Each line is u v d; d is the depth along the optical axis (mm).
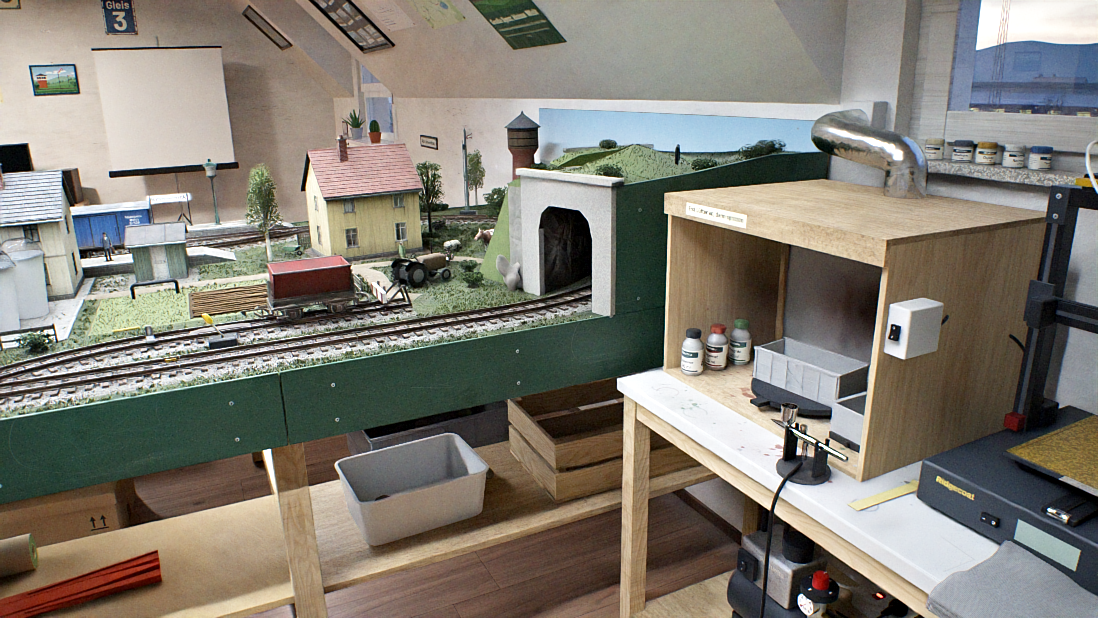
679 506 2342
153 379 1173
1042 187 1223
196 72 5831
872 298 1343
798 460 1101
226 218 6470
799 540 1385
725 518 2196
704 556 2088
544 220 1575
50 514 2059
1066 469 879
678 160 1732
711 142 1971
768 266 1518
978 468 941
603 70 2269
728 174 1504
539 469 1800
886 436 1047
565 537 2193
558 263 1663
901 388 1033
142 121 5749
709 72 1850
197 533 1628
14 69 5476
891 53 1451
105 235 1900
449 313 1453
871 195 1307
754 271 1504
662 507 2339
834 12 1516
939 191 1404
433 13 2854
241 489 2480
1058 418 1073
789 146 1718
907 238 955
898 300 979
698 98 2008
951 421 1114
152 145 5826
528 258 1623
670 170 1638
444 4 2695
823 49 1528
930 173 1416
